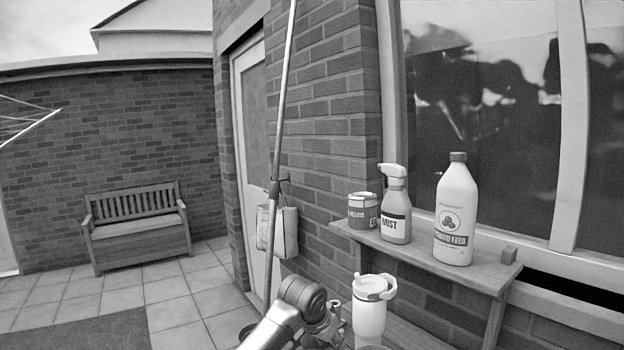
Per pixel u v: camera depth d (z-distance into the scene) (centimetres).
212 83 365.2
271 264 117.6
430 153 165.9
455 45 80.1
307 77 117.6
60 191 273.3
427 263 59.5
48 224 266.7
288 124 136.5
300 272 147.9
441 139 171.3
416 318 84.3
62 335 167.3
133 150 319.9
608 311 37.7
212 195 384.4
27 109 240.1
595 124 129.1
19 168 241.7
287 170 143.6
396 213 69.0
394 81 90.9
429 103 160.6
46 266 266.2
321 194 121.0
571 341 44.4
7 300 194.2
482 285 48.3
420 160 161.0
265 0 139.9
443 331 75.4
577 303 43.0
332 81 104.4
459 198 53.9
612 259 45.3
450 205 55.5
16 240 243.2
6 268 235.4
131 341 176.2
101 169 300.0
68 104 268.2
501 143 186.1
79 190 286.7
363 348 64.2
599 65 120.3
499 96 181.5
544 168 161.4
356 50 91.3
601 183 129.8
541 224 166.2
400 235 69.3
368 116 94.1
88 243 258.9
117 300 227.7
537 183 166.7
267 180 248.8
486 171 199.3
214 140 377.2
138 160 324.8
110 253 274.1
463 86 181.8
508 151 182.4
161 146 339.1
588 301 42.4
